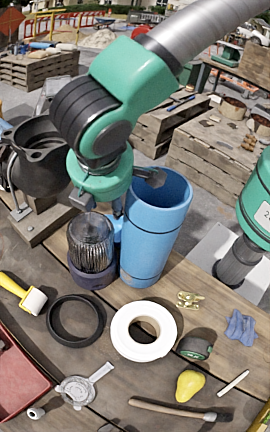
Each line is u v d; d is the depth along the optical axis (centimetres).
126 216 49.8
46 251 70.3
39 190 55.3
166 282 71.1
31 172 50.2
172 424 44.1
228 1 17.6
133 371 53.1
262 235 82.4
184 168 217.7
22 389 42.6
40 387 44.5
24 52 307.7
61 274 66.8
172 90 25.5
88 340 54.3
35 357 50.0
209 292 70.9
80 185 34.8
